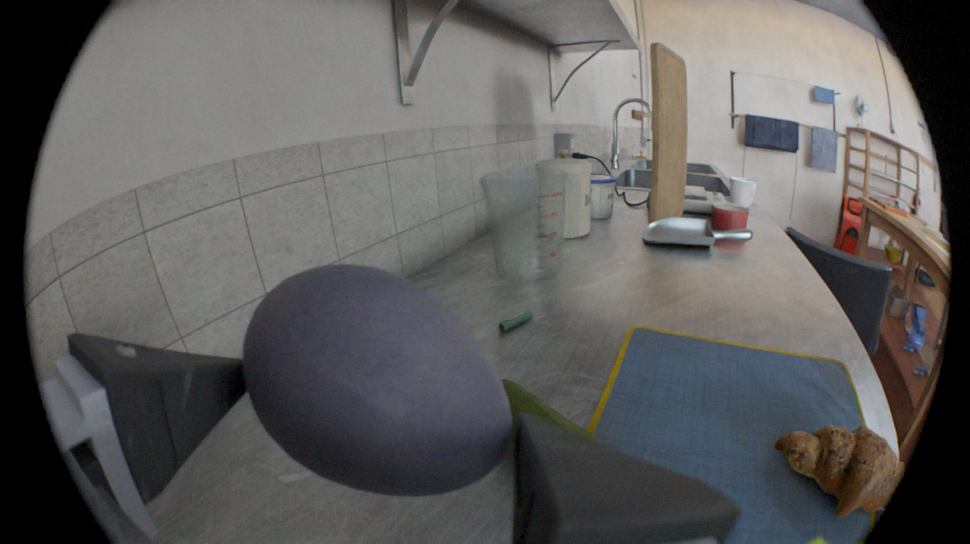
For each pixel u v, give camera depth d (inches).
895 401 31.60
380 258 19.05
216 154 10.36
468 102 23.93
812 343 10.91
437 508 7.41
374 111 16.87
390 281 3.24
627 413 9.68
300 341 2.54
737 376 10.21
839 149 91.77
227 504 6.70
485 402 3.01
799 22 78.94
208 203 10.44
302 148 13.69
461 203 25.11
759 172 118.18
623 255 22.02
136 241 8.03
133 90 6.52
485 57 24.80
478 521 7.03
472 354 3.21
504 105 28.45
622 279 18.71
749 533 5.07
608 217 31.00
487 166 27.45
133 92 6.56
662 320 14.46
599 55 55.49
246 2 9.23
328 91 14.18
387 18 15.96
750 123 103.88
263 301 3.01
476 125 25.29
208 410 2.61
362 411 2.45
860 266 22.62
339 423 2.41
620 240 24.83
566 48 35.66
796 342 11.27
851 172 91.26
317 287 2.89
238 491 7.22
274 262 13.44
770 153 112.45
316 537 6.36
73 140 4.63
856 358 9.10
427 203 21.86
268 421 2.54
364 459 2.47
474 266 22.07
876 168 81.13
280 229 13.48
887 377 38.59
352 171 16.40
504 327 14.65
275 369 2.47
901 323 40.89
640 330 13.75
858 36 58.41
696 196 30.66
